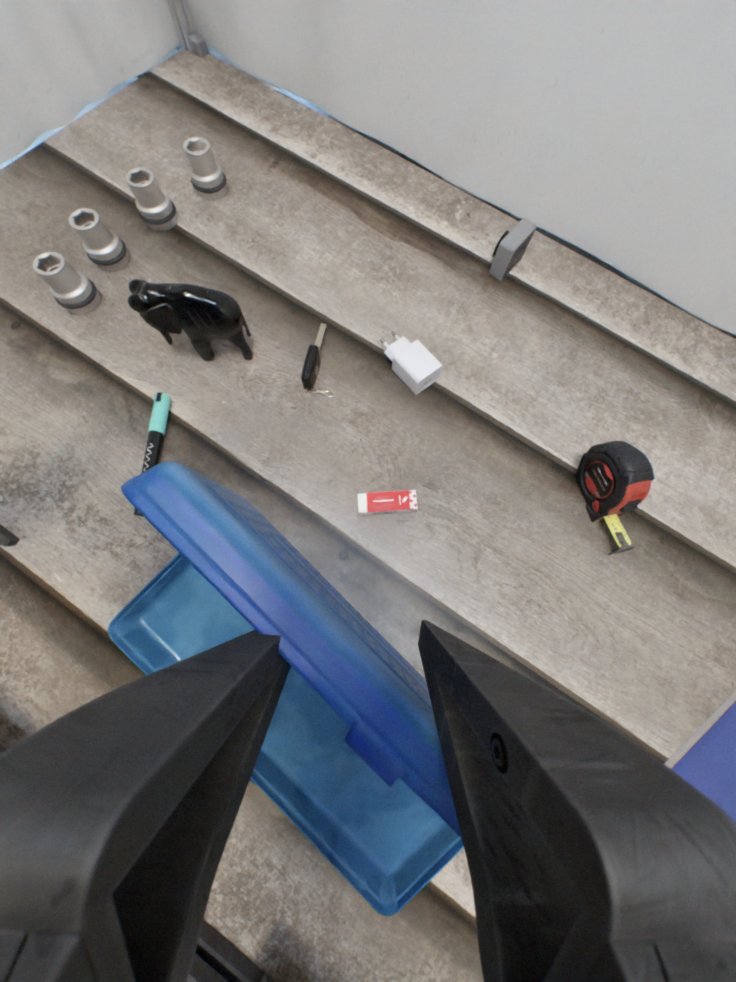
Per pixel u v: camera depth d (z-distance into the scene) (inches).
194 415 15.69
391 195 19.93
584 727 2.33
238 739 3.08
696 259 17.11
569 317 18.38
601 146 15.98
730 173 14.41
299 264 18.26
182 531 3.59
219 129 20.52
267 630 3.53
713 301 17.95
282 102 21.45
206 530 3.63
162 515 3.57
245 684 2.73
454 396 16.73
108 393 15.73
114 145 19.70
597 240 18.97
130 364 16.17
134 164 19.41
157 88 21.13
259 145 20.37
